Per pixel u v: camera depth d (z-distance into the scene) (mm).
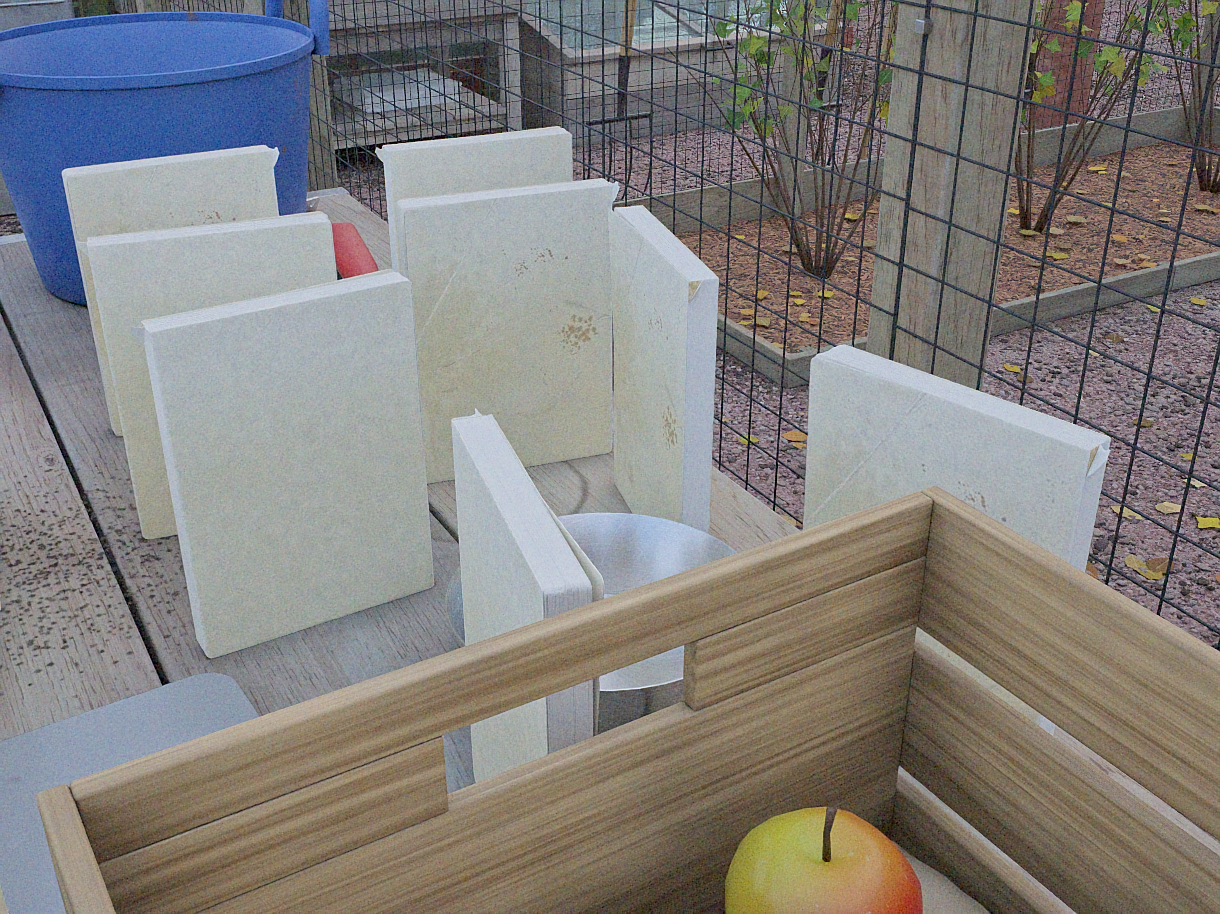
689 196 3965
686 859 527
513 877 478
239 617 793
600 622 450
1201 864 449
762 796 537
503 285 935
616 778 486
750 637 494
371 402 783
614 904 515
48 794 372
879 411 652
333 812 422
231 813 401
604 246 949
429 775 437
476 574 602
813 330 3322
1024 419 604
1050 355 3233
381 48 4498
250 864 413
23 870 620
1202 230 4012
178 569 882
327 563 811
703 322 776
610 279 962
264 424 751
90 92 1159
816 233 3673
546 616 485
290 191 1323
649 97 5041
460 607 774
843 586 511
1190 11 4276
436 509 955
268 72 1232
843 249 3626
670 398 823
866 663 538
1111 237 3961
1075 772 489
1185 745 442
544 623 445
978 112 817
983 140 829
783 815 465
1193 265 3632
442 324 932
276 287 868
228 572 777
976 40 793
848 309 3454
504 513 530
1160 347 3288
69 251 1260
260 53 1428
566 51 4826
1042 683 492
